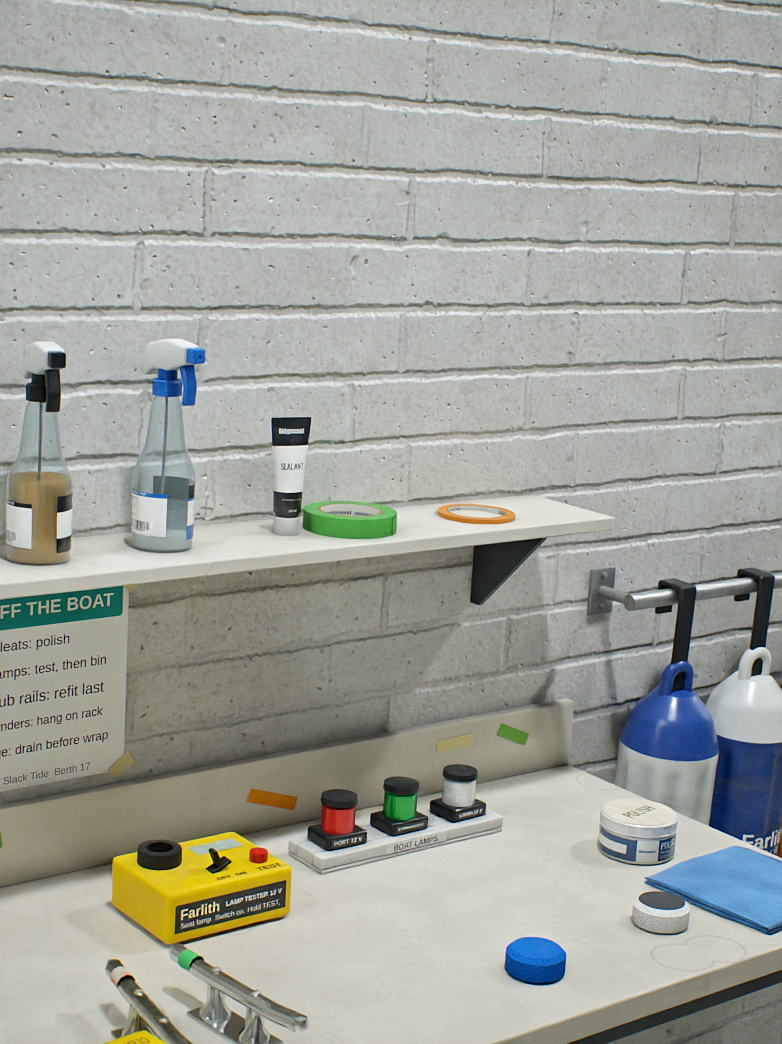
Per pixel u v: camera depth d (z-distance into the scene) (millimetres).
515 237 2496
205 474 2265
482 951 2088
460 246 2440
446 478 2507
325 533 2255
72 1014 1883
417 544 2274
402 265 2387
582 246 2575
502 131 2445
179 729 2318
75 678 2206
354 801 2307
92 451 2161
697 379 2774
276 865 2130
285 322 2293
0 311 2054
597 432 2667
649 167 2624
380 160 2332
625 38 2546
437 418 2476
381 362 2398
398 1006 1943
